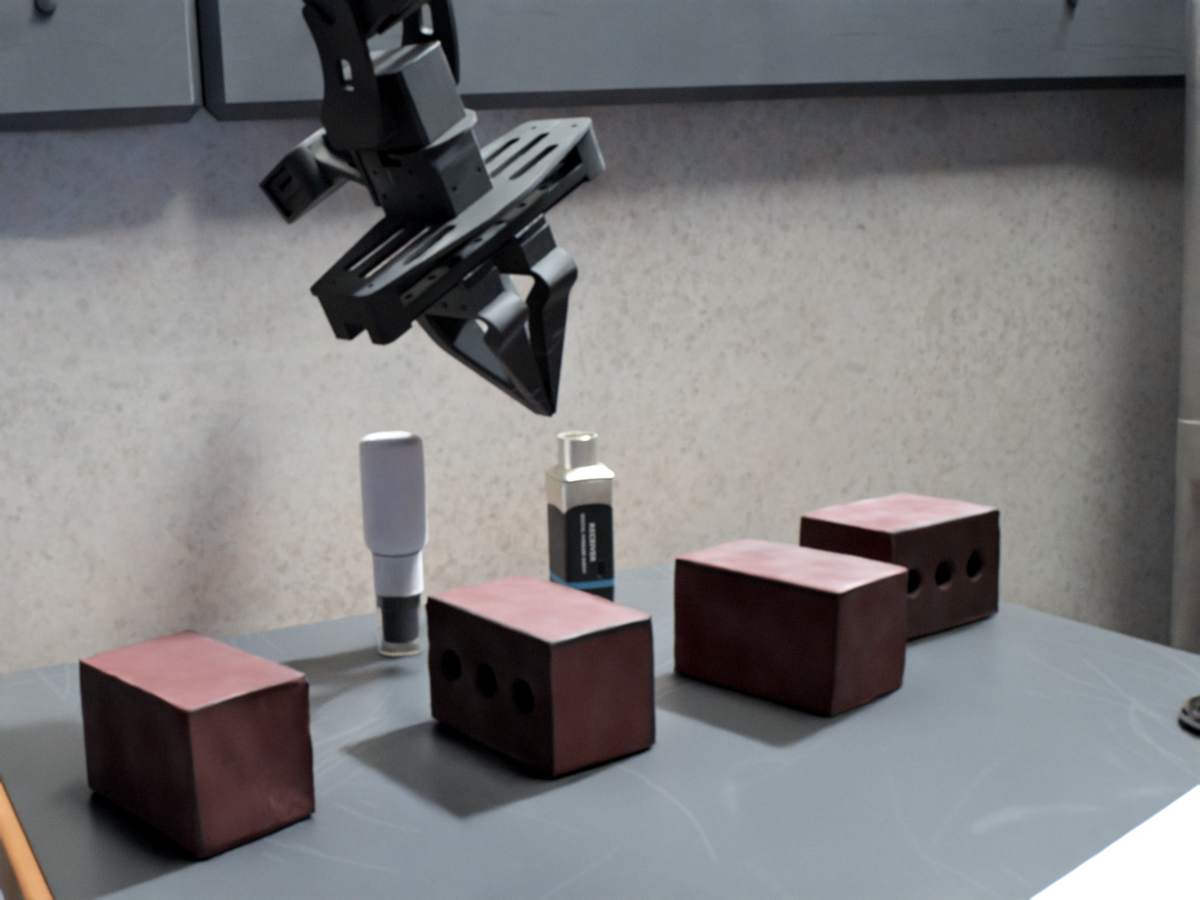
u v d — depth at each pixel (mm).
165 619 715
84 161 672
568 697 467
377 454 600
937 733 480
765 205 807
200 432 709
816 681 505
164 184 687
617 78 739
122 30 648
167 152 685
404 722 534
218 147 693
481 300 566
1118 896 327
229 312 706
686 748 486
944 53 811
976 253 867
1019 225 876
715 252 800
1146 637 964
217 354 706
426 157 551
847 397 845
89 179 674
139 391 695
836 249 829
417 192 570
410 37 571
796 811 429
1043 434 905
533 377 597
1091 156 891
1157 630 967
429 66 542
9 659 690
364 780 481
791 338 825
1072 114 881
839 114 818
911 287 852
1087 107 885
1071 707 492
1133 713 482
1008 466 898
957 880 377
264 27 671
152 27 653
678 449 808
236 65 668
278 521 729
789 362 827
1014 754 456
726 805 438
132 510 702
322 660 618
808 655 507
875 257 839
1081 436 917
